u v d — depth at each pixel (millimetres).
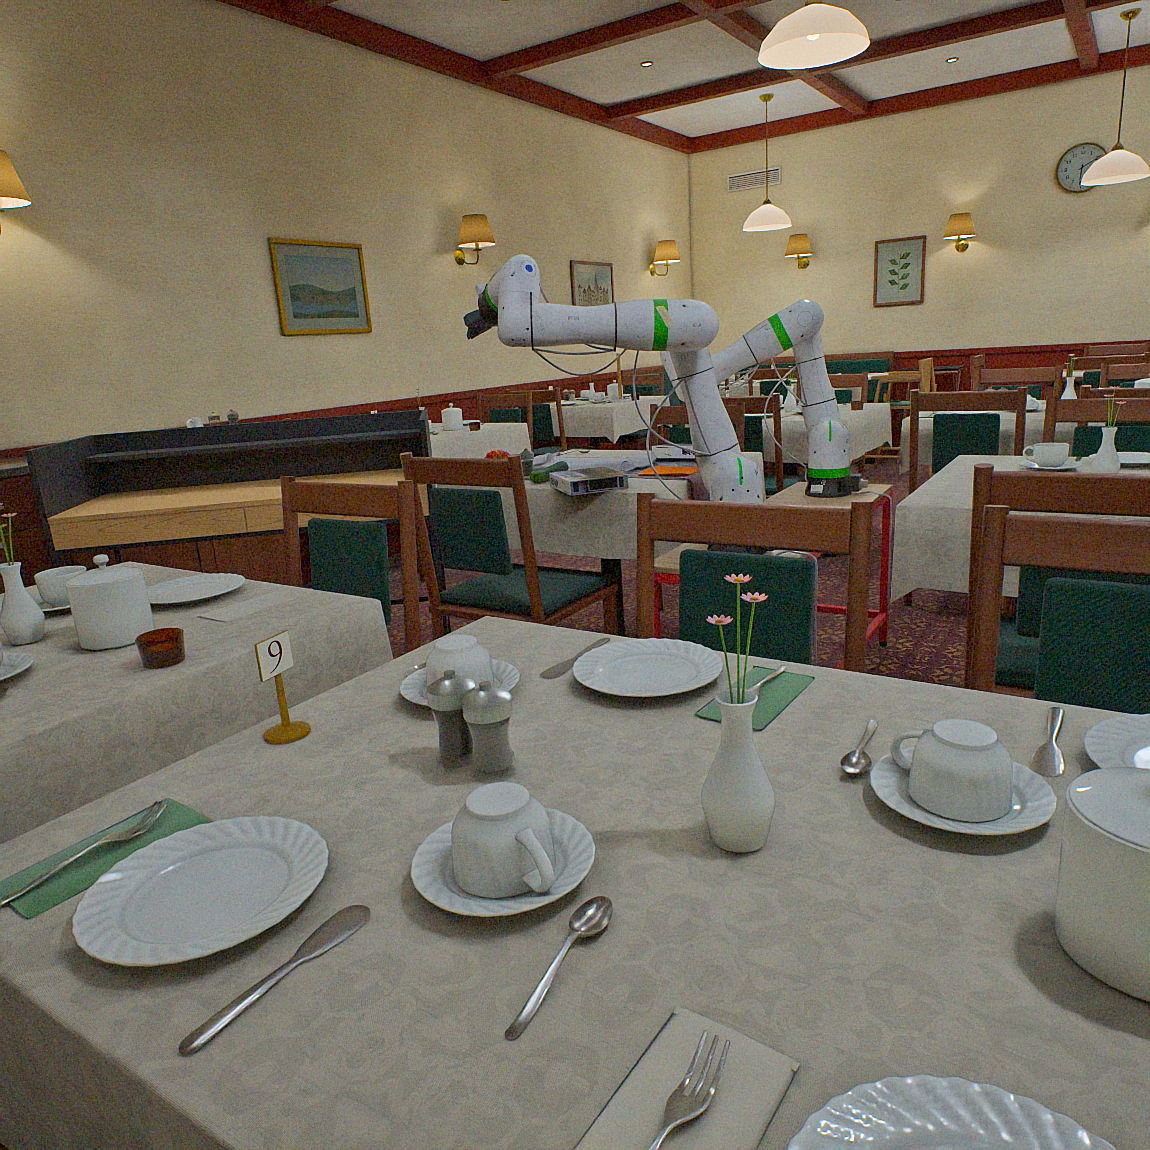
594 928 616
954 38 5164
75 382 3490
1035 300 6614
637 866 688
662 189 7459
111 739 1112
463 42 4920
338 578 1979
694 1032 517
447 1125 469
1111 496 1457
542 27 4770
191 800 841
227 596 1576
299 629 1358
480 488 2669
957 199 6726
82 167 3438
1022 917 600
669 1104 459
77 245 3449
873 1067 488
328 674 1411
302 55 4256
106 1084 547
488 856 639
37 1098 630
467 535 2317
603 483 2401
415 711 1014
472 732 831
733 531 1421
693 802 776
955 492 2070
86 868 732
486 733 822
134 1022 559
